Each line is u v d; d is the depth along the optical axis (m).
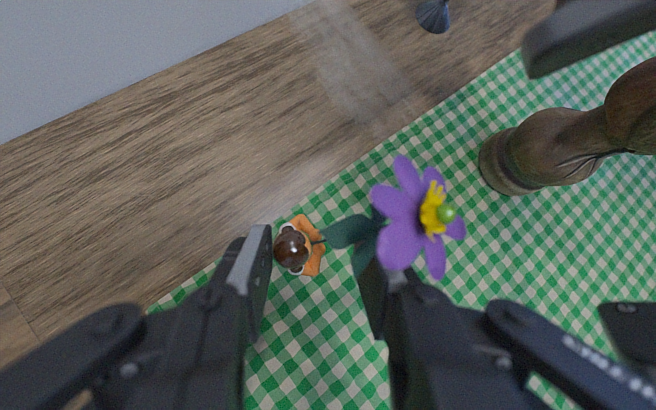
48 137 0.156
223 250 0.161
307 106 0.191
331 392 0.155
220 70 0.184
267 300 0.159
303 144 0.184
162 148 0.166
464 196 0.199
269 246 0.093
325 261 0.170
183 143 0.169
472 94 0.220
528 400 0.055
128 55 0.158
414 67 0.216
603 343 0.196
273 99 0.187
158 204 0.159
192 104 0.175
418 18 0.226
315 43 0.203
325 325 0.162
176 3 0.150
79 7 0.123
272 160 0.178
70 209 0.150
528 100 0.231
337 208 0.179
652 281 0.216
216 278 0.069
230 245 0.086
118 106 0.166
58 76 0.143
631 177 0.235
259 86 0.187
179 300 0.150
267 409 0.148
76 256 0.146
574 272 0.204
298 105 0.190
